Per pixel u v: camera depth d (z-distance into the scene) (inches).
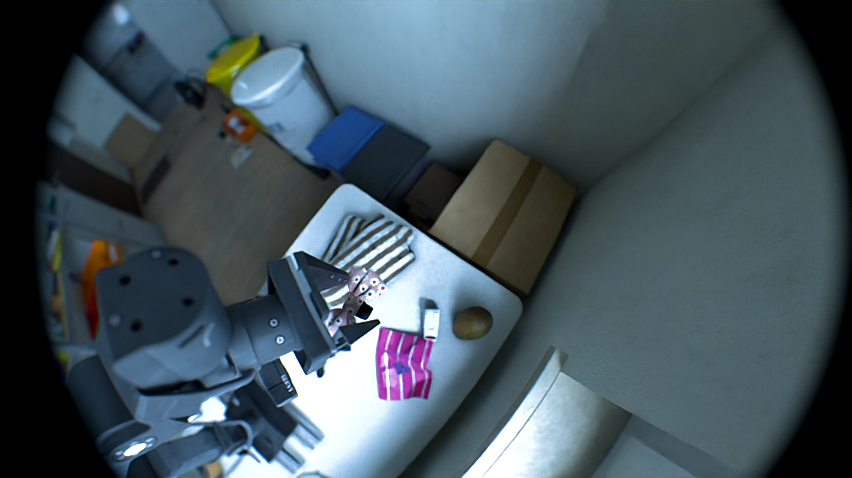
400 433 16.13
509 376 16.88
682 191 9.67
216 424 9.14
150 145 64.43
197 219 52.66
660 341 6.69
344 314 9.79
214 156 59.90
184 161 60.05
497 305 19.78
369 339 18.77
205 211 53.48
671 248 8.85
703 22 6.41
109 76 52.35
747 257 4.41
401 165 38.29
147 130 60.22
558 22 13.40
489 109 27.07
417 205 41.37
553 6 12.45
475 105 27.88
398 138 40.06
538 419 10.77
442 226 25.25
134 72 63.71
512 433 10.55
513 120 26.27
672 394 4.75
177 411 2.38
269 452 13.16
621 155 20.06
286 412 14.86
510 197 26.36
